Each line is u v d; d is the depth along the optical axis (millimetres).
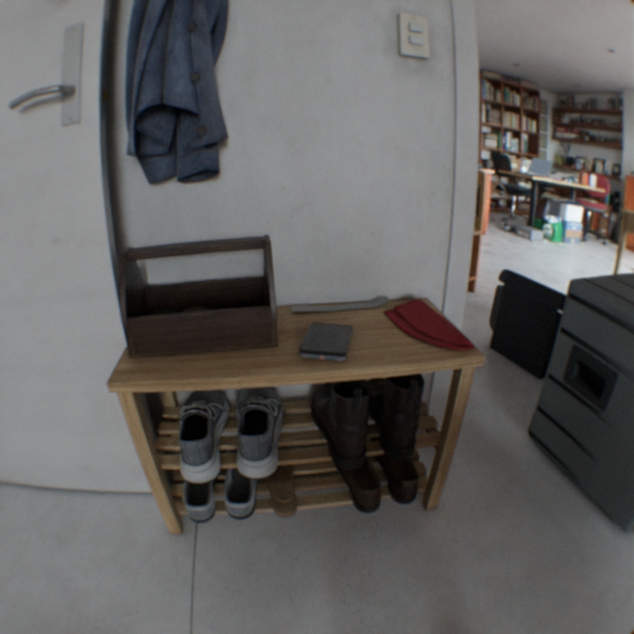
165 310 865
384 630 619
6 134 553
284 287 957
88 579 675
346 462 789
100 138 614
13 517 784
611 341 781
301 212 889
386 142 844
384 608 672
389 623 635
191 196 838
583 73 3565
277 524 909
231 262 914
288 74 753
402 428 788
